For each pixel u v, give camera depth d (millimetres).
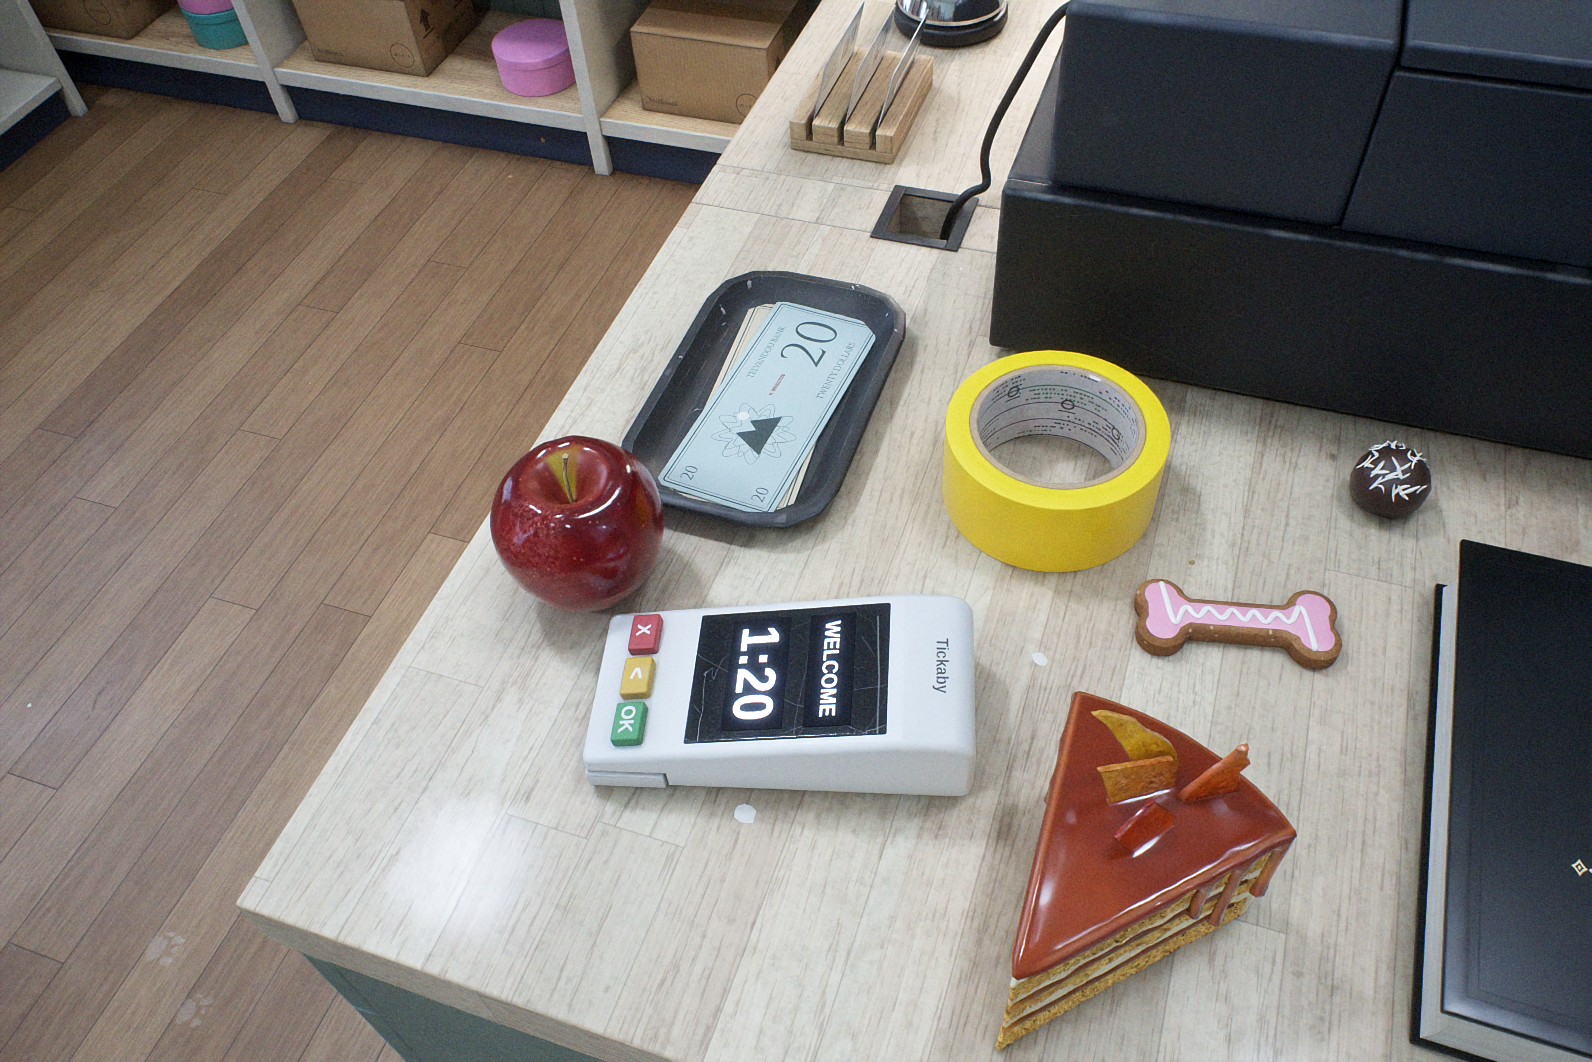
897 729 501
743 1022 476
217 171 2498
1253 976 477
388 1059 1375
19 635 1777
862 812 529
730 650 543
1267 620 566
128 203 2444
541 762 552
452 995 508
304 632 1754
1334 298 599
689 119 2312
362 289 2235
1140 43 545
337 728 1651
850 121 820
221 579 1824
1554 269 557
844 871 512
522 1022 503
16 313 2243
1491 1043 441
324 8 2408
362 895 516
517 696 575
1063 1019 470
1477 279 567
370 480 1935
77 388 2106
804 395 684
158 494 1939
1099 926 415
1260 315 621
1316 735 540
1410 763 530
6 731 1675
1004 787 532
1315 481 632
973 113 858
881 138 812
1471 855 465
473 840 530
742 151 843
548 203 2371
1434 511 615
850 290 722
